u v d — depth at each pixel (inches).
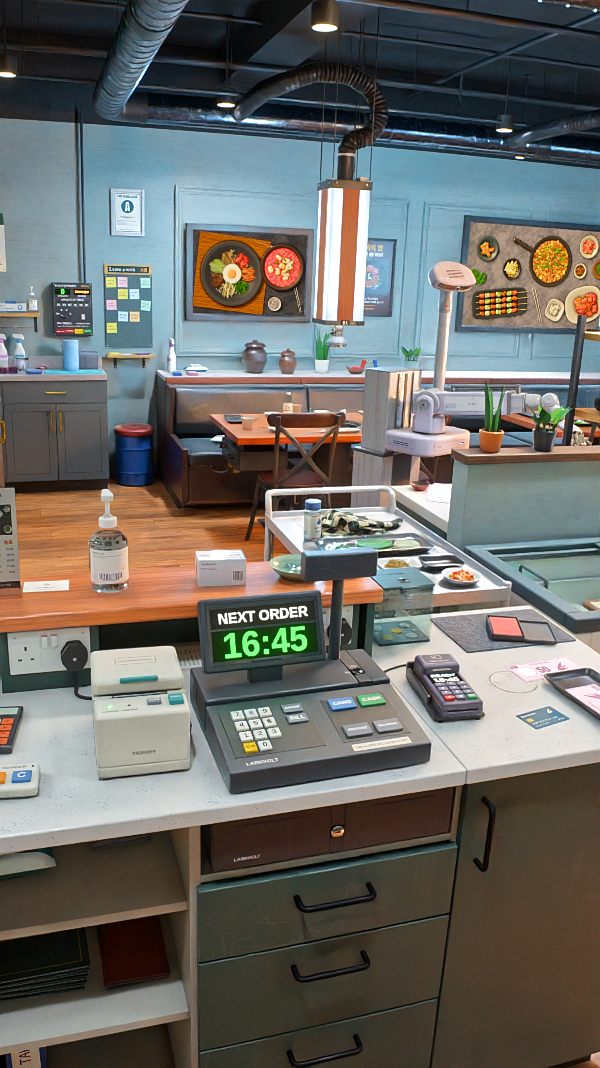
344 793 51.47
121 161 246.98
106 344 261.10
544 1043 66.48
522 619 77.65
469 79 269.36
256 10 206.34
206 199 257.25
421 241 280.75
